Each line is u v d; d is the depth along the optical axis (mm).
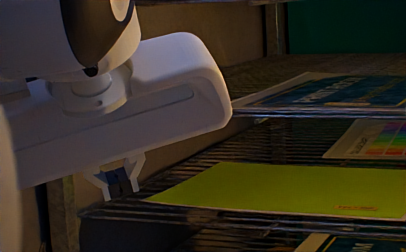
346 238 1508
